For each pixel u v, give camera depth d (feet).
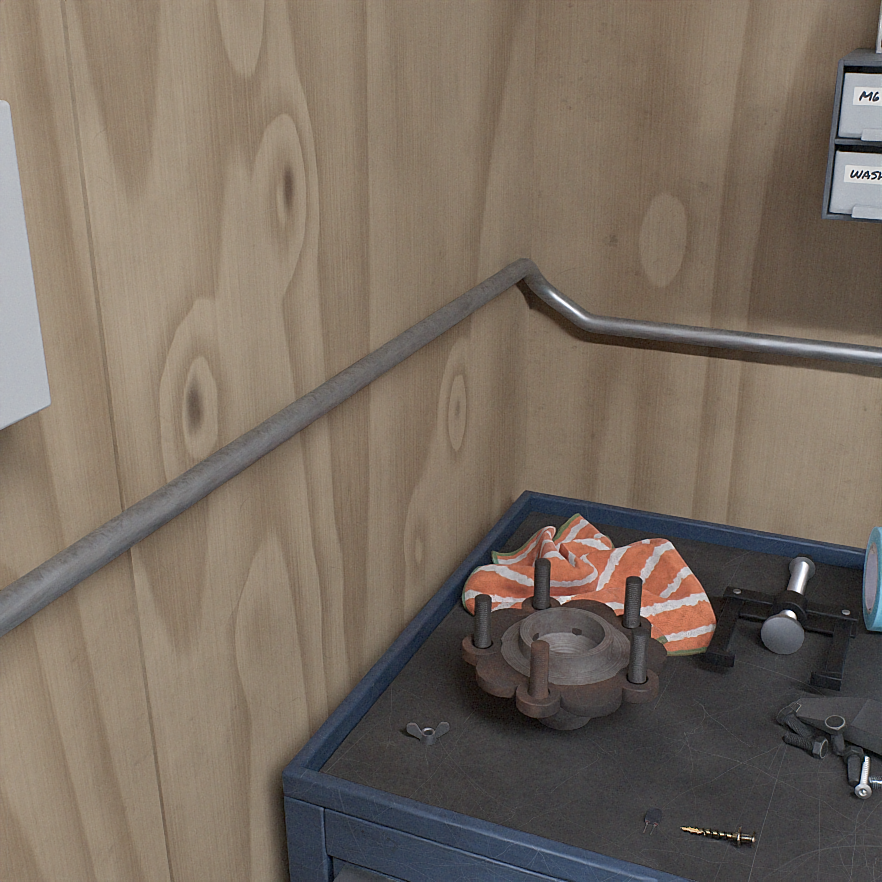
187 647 2.074
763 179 3.176
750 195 3.206
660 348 3.475
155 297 1.836
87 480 1.747
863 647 2.843
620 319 3.438
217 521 2.106
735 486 3.534
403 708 2.626
